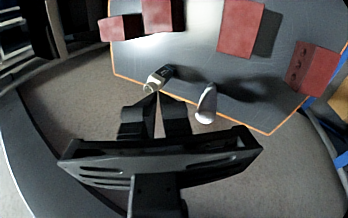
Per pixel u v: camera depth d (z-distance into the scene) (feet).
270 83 0.550
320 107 1.036
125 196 0.507
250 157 0.210
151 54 0.766
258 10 0.274
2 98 0.636
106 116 0.894
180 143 0.227
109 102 1.020
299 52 0.336
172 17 0.429
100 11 1.490
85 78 1.269
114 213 0.386
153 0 0.396
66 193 0.379
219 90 0.739
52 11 0.709
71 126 0.749
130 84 1.283
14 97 0.707
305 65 0.305
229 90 0.707
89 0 1.175
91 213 0.354
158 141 0.234
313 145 0.946
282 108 0.594
